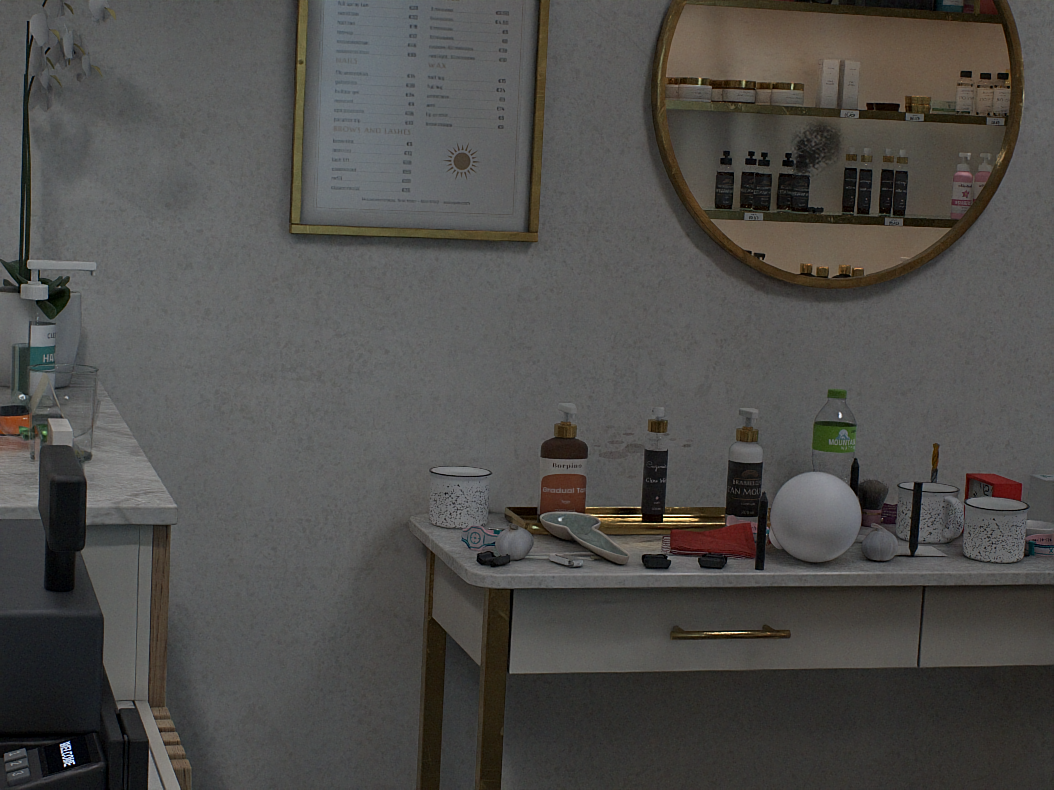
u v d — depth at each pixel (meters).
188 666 3.332
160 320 3.254
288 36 3.247
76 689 1.765
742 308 3.478
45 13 2.972
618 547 3.092
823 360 3.524
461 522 3.259
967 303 3.574
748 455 3.355
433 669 3.353
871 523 3.442
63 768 1.600
